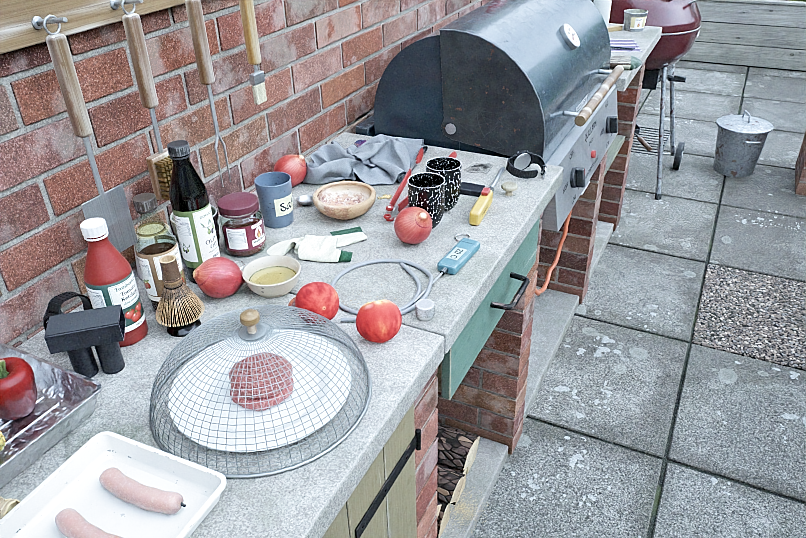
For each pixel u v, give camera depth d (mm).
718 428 2082
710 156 3861
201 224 1130
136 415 915
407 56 1645
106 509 781
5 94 952
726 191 3473
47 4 955
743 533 1768
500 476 1947
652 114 4476
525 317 1748
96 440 841
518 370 1824
